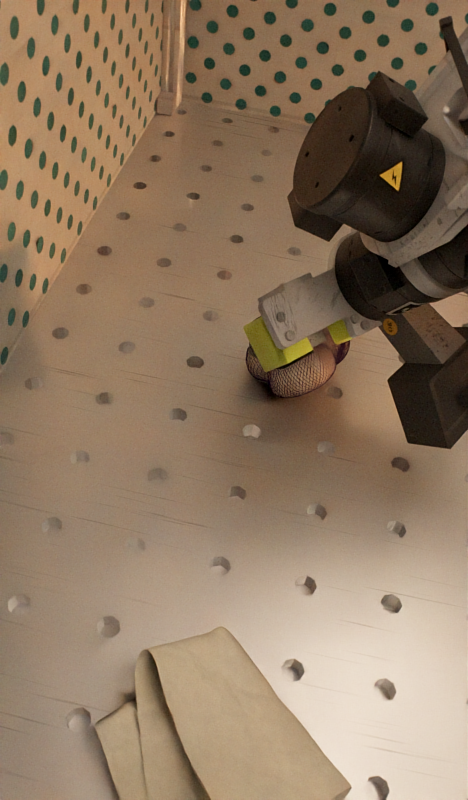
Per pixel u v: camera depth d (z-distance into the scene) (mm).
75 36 467
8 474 427
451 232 307
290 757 324
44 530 416
